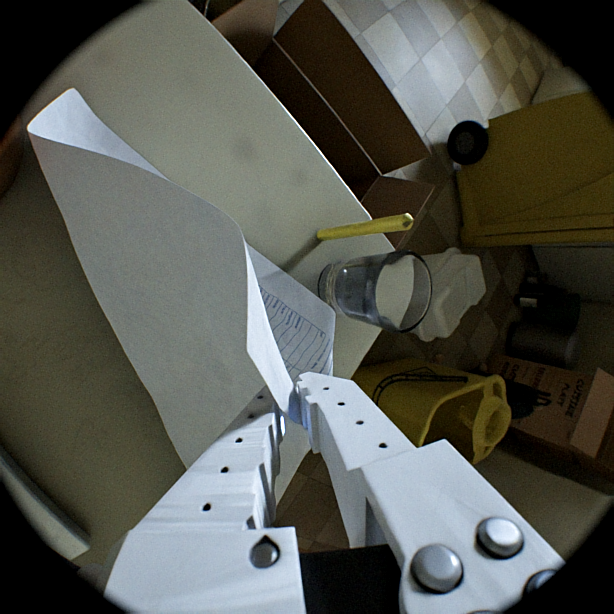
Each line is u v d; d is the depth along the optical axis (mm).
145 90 167
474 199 1421
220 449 71
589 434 1218
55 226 154
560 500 1217
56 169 107
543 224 1184
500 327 1882
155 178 93
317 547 1303
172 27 167
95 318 170
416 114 1293
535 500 1288
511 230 1307
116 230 113
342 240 255
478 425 1022
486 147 1282
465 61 1443
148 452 194
